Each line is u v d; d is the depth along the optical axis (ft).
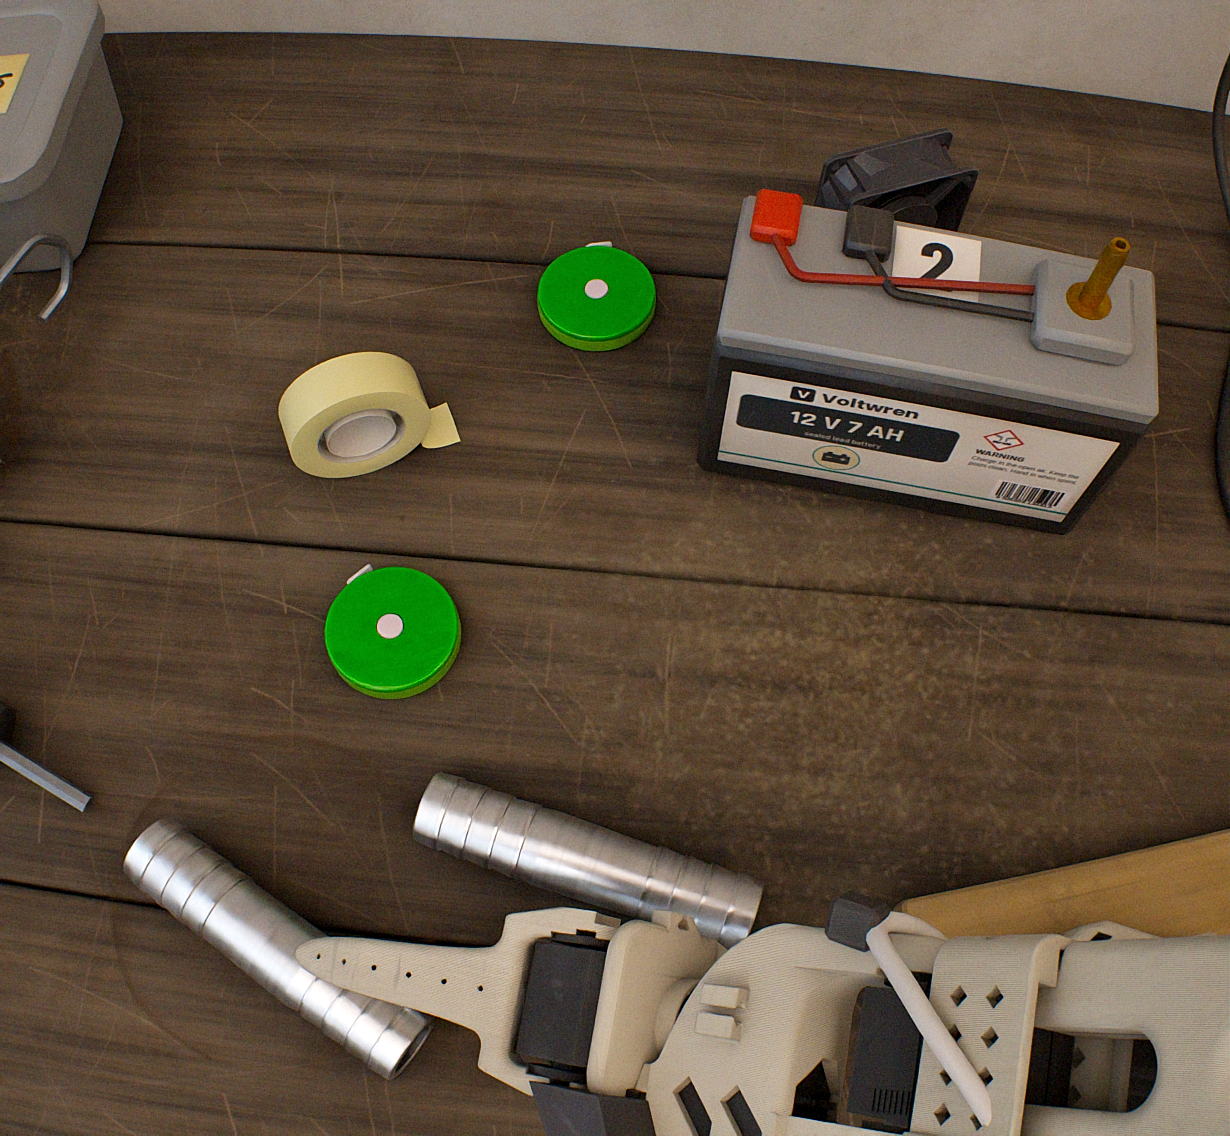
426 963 0.992
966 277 1.315
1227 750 1.411
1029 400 1.277
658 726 1.421
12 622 1.465
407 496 1.545
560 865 1.269
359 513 1.534
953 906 1.284
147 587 1.488
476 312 1.666
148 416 1.593
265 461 1.565
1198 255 1.734
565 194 1.758
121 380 1.617
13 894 1.322
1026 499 1.456
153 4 1.868
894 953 0.833
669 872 1.266
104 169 1.743
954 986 0.791
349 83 1.856
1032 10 1.744
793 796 1.387
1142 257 1.728
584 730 1.418
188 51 1.894
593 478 1.558
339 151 1.793
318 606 1.480
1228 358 1.655
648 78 1.862
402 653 1.417
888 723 1.425
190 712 1.420
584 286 1.641
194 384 1.615
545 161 1.785
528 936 0.986
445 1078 1.252
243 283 1.687
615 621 1.476
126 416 1.593
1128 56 1.798
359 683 1.405
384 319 1.660
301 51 1.889
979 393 1.291
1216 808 1.381
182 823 1.363
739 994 0.902
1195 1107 0.627
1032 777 1.398
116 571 1.496
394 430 1.495
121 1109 1.226
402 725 1.418
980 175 1.788
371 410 1.449
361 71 1.868
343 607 1.442
